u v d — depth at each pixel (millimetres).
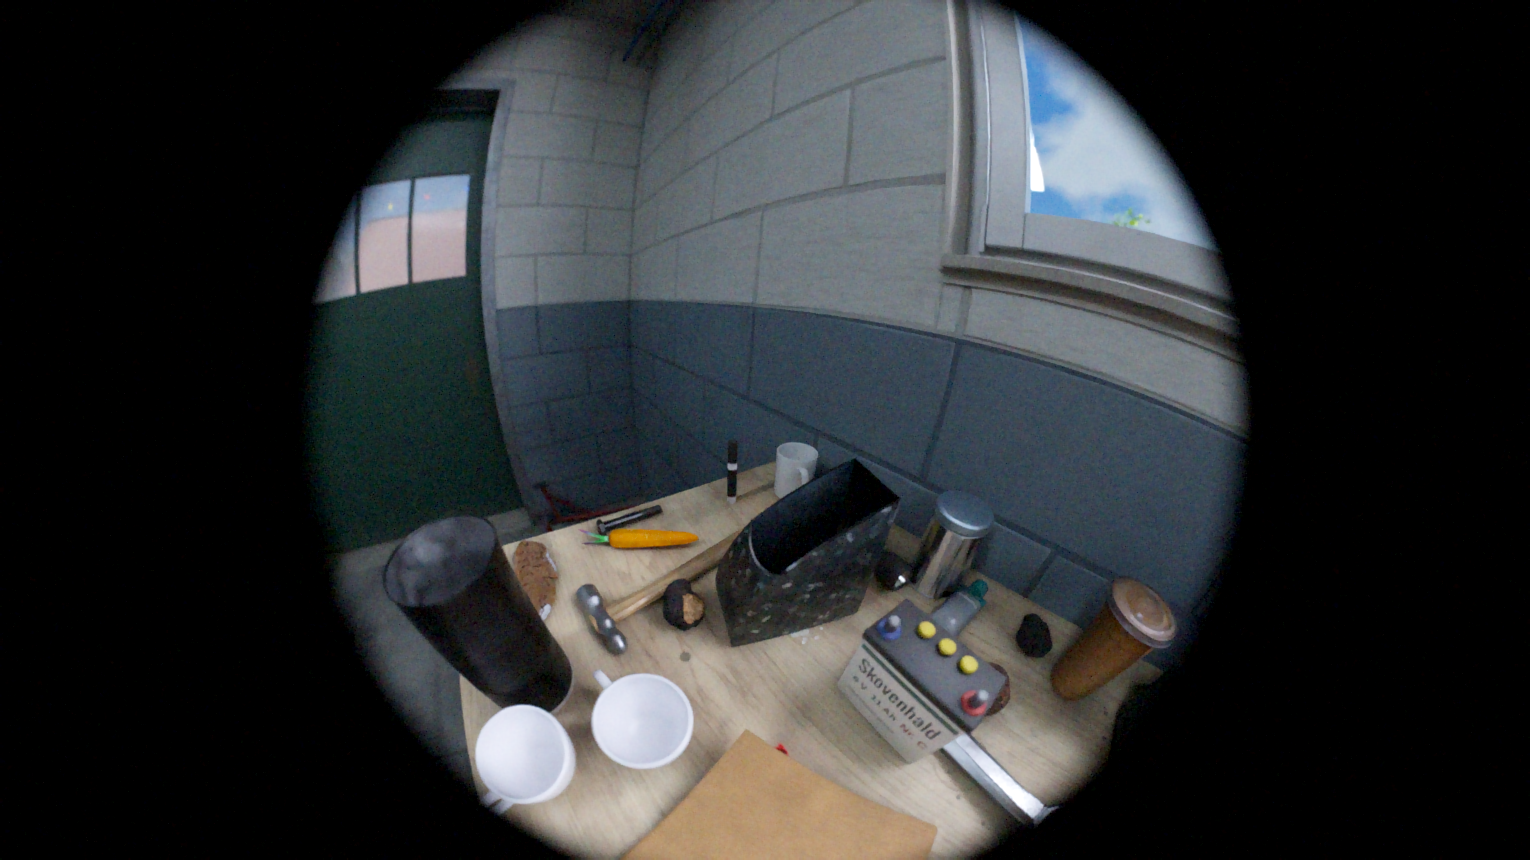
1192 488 173
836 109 434
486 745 111
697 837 113
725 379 909
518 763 124
